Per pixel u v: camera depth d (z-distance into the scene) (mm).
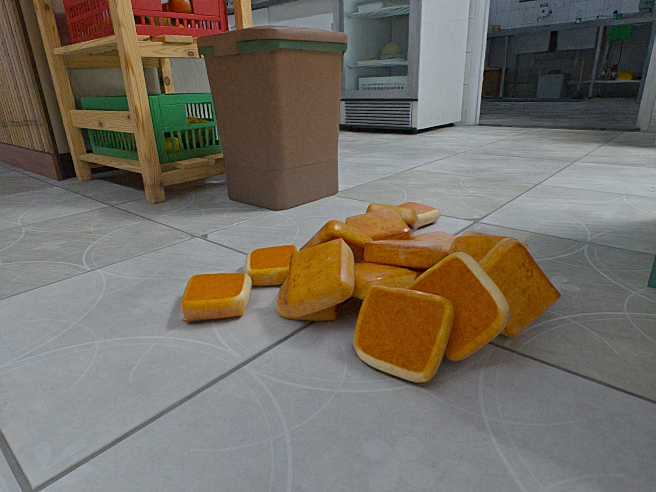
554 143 2086
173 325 611
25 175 1770
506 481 358
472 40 2797
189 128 1366
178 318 629
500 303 473
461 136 2444
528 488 351
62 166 1654
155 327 608
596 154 1765
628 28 4908
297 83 1066
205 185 1473
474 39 2789
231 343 563
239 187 1219
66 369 523
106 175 1706
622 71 5584
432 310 479
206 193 1362
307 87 1095
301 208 1160
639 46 5399
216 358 533
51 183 1601
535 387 465
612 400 443
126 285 742
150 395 473
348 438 408
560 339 546
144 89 1166
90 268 818
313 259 596
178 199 1302
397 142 2308
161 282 748
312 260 595
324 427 422
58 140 1599
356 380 487
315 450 396
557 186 1289
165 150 1316
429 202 1171
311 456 389
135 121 1181
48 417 447
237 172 1204
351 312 632
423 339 472
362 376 493
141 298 694
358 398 459
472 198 1194
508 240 536
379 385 477
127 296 702
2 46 1609
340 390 472
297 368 511
